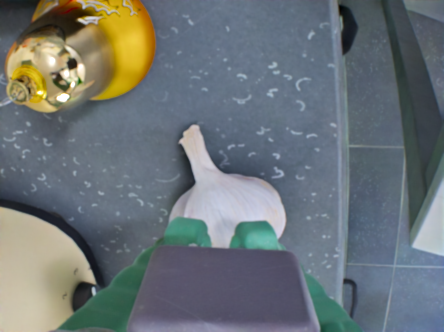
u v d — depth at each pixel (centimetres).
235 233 20.7
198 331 7.9
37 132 32.4
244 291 9.0
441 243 29.7
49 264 32.3
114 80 25.1
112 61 24.0
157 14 25.1
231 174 27.7
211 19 24.3
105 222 34.7
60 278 32.6
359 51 108.7
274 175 28.0
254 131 26.9
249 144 27.5
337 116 24.7
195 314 8.2
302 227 29.2
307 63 23.7
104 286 37.6
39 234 33.4
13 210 34.9
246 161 28.1
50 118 31.4
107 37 23.5
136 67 25.5
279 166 27.5
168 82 27.1
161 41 25.9
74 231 35.0
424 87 44.7
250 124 26.8
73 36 22.1
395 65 54.9
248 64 24.9
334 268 30.0
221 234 24.9
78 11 23.2
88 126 30.7
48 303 31.3
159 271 9.8
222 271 9.8
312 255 30.1
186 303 8.5
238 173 28.7
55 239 33.7
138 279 17.4
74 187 33.9
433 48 100.7
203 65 25.8
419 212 30.7
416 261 133.6
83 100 23.7
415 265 134.4
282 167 27.5
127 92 28.4
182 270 9.8
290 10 22.6
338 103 24.3
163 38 25.8
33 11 27.5
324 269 30.3
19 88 21.2
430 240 30.0
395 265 137.2
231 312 8.2
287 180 27.8
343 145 26.3
